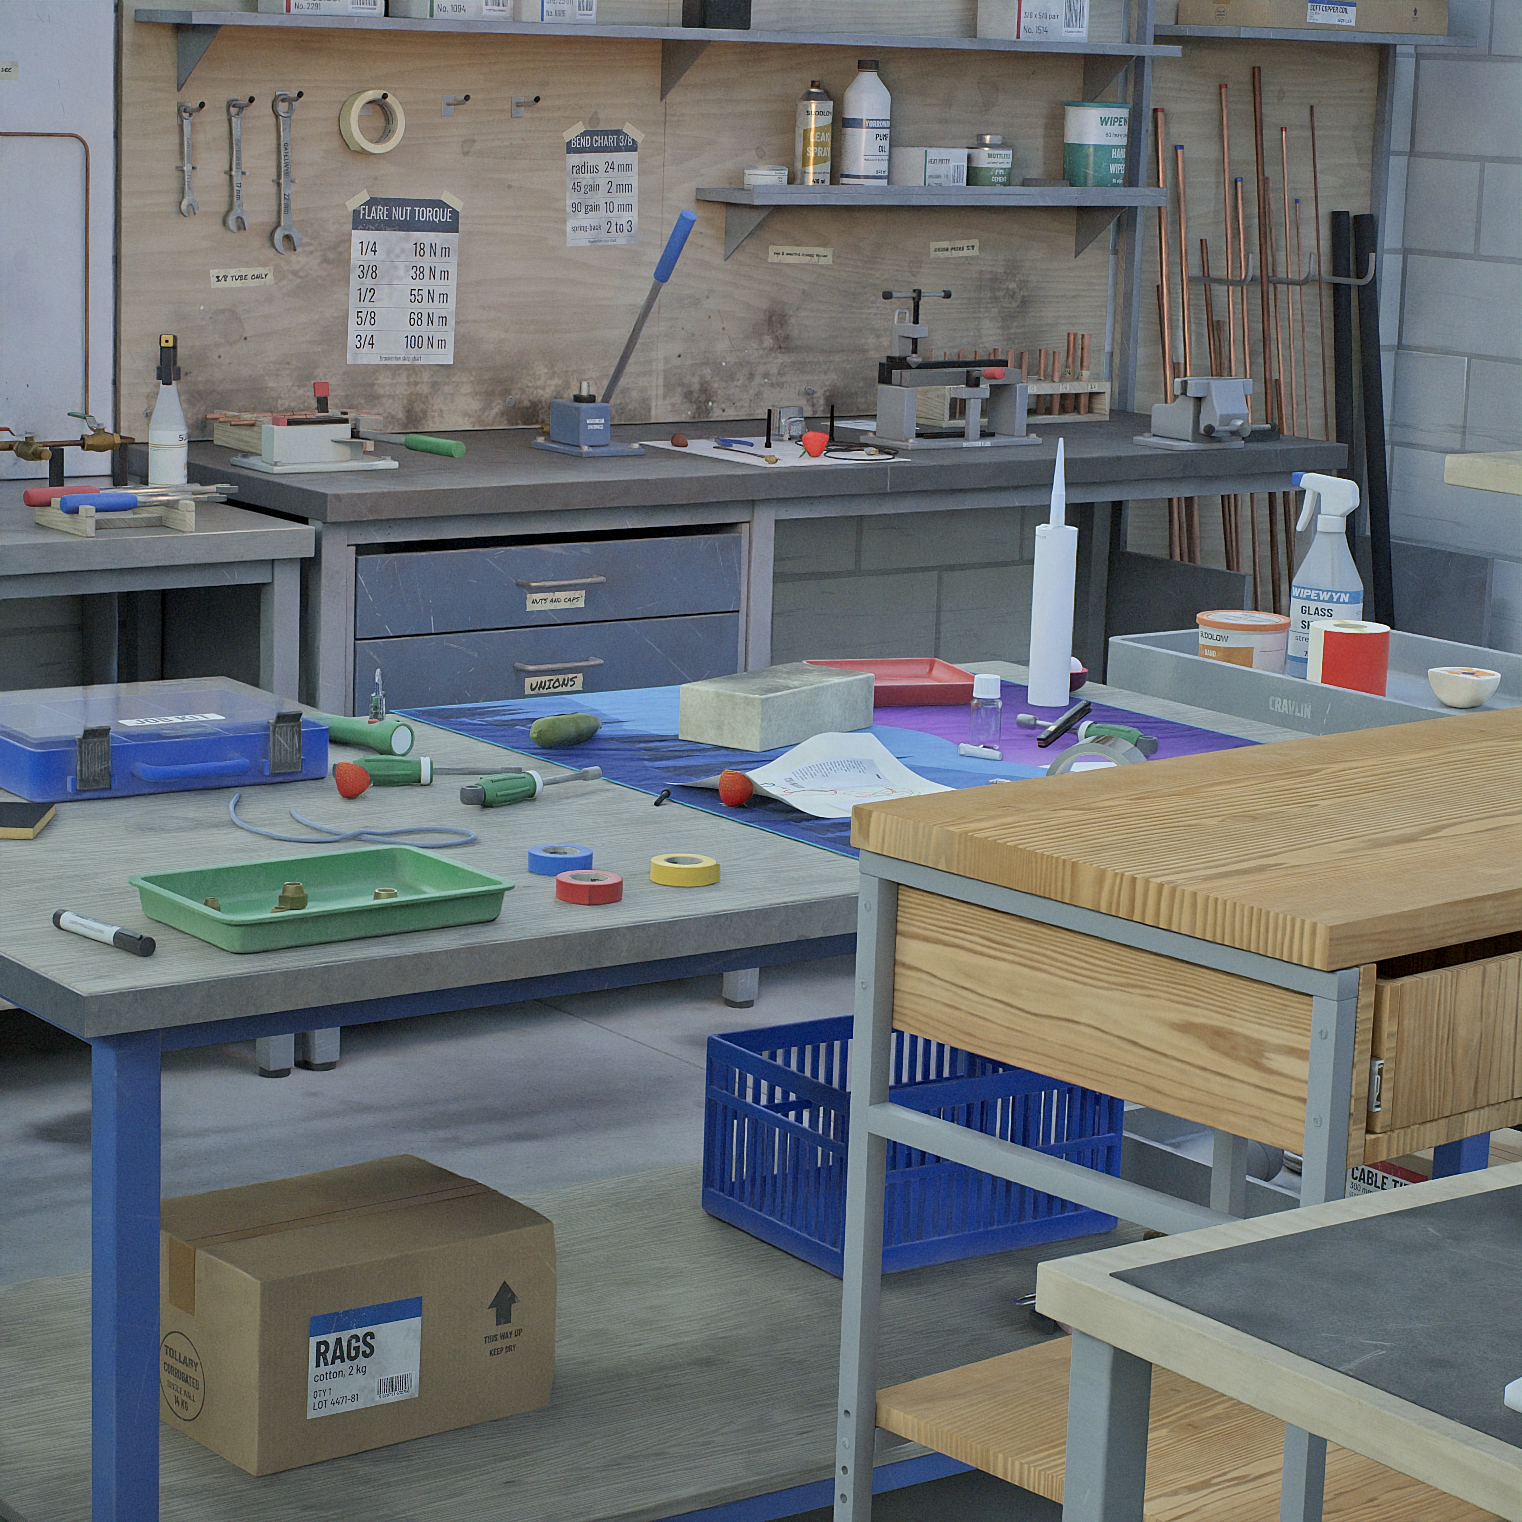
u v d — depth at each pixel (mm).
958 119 7063
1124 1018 2890
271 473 5832
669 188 6708
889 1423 3140
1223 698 4717
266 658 5670
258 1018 3262
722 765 4146
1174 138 7375
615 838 3762
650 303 6180
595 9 6383
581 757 4164
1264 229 7476
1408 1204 2311
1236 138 7470
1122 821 3012
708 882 3569
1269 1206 4728
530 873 3592
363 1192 3887
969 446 6562
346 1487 3625
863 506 6269
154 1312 3246
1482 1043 2817
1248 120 7481
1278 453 6757
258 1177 5281
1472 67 7645
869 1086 3080
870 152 6796
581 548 5946
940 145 7049
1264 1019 2783
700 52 6555
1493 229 7636
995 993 2993
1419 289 7816
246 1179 5269
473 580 5838
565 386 6651
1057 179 7229
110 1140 3199
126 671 6229
